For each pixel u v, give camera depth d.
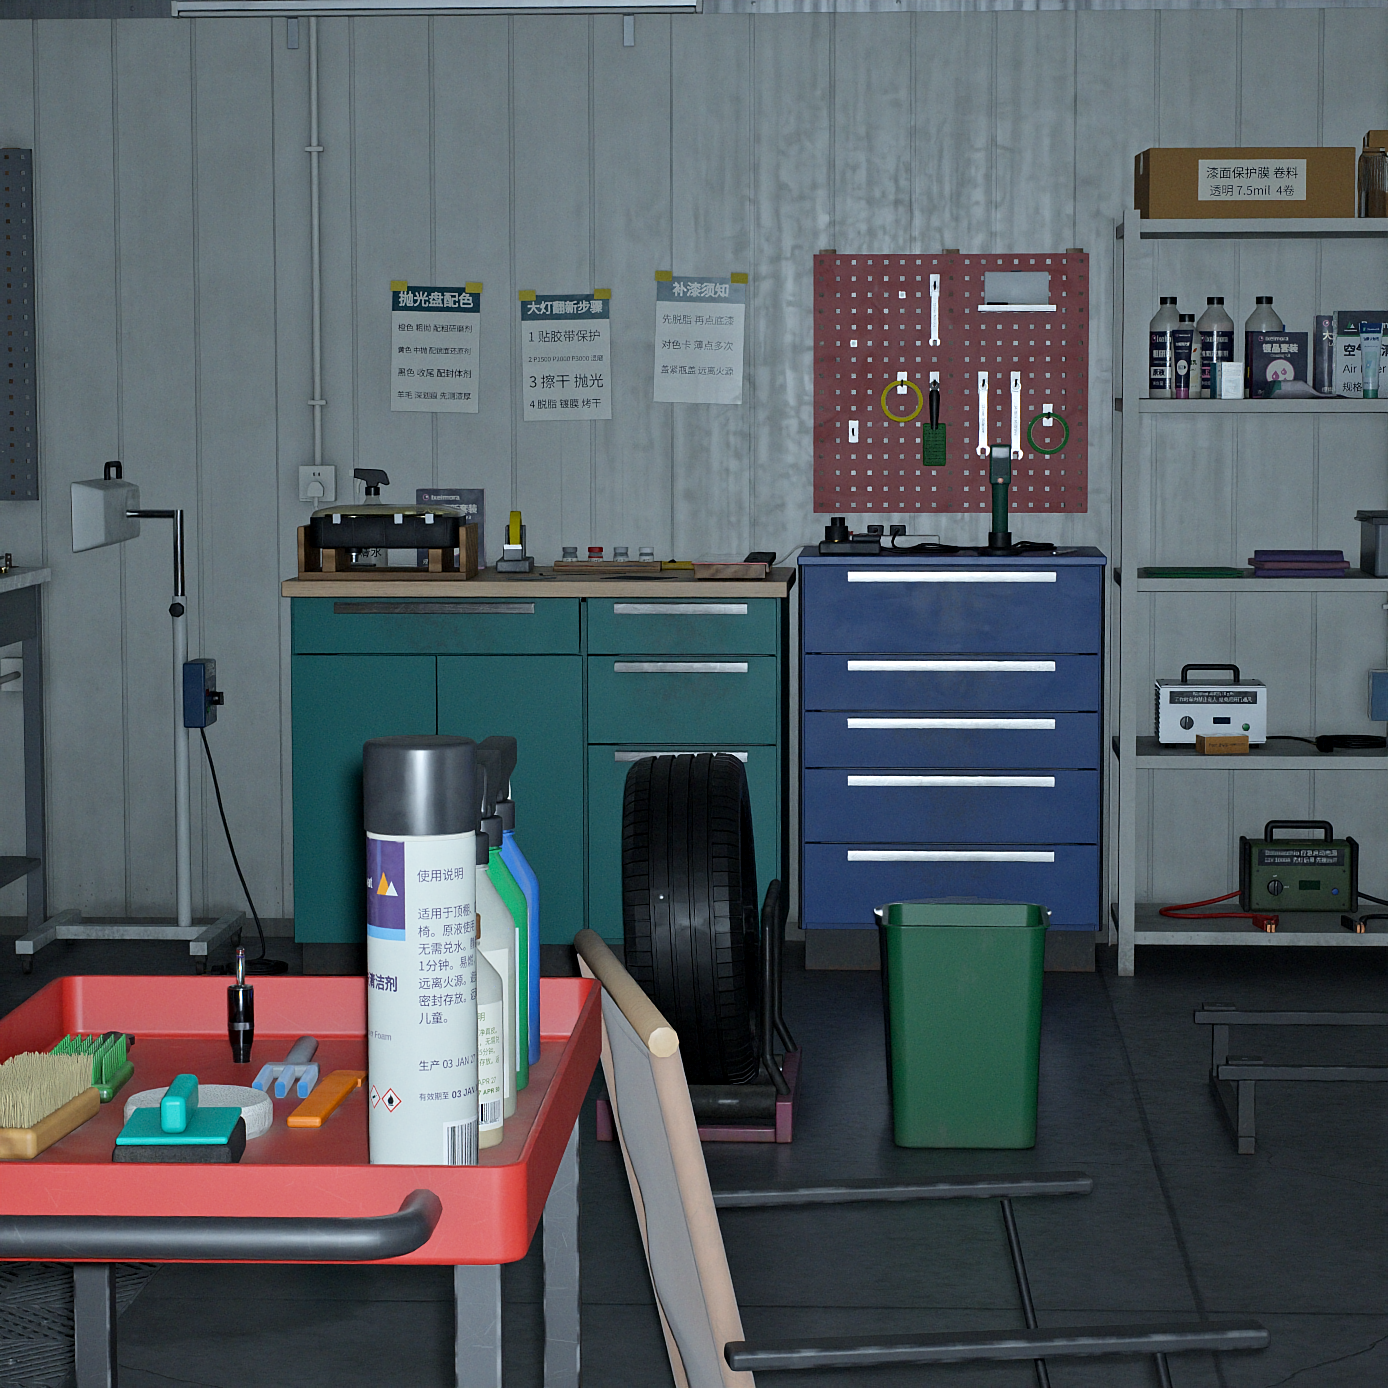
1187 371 8.047
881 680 8.115
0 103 8.606
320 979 2.759
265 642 8.682
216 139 8.582
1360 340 8.154
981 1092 6.321
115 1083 2.534
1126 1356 5.005
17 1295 5.352
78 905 8.768
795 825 8.640
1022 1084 6.315
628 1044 3.274
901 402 8.487
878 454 8.502
